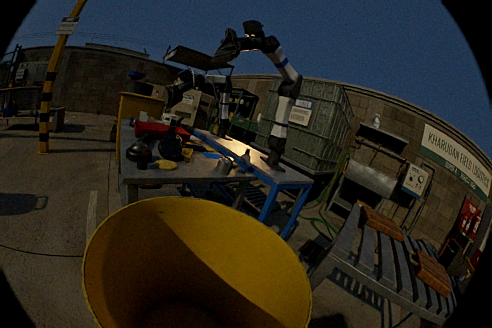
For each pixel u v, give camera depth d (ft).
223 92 3.608
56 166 2.926
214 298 1.615
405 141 4.688
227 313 1.466
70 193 2.526
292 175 2.397
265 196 6.395
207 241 1.412
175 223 1.257
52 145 3.674
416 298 0.334
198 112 14.930
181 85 2.675
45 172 2.366
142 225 1.016
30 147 2.488
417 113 4.339
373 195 6.378
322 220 5.912
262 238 1.192
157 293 1.446
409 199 4.770
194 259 1.482
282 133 2.411
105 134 7.513
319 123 5.008
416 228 4.166
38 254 0.768
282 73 2.097
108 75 11.538
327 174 6.557
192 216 1.301
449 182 2.769
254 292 1.174
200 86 19.571
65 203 2.173
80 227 1.983
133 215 0.911
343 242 1.080
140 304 1.145
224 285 1.488
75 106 10.123
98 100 11.902
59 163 3.140
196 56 13.107
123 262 0.849
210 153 2.553
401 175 5.254
